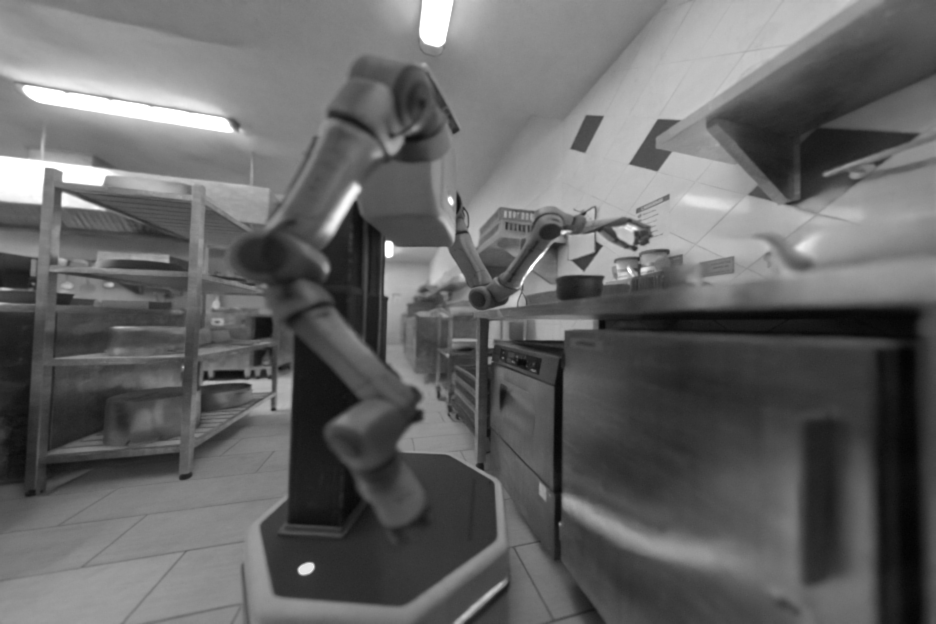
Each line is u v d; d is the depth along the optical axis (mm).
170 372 1637
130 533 811
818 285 241
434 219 575
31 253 2990
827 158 676
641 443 450
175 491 1011
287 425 1657
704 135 725
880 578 234
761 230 793
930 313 197
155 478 1091
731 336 355
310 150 420
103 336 1247
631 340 475
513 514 911
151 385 1508
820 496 257
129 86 1946
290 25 1198
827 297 236
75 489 1015
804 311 332
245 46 1293
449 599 445
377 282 726
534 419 840
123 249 3188
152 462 1212
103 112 2196
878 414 238
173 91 1984
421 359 2735
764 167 700
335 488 561
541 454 763
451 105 2081
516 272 757
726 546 335
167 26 1209
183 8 1138
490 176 3022
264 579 461
